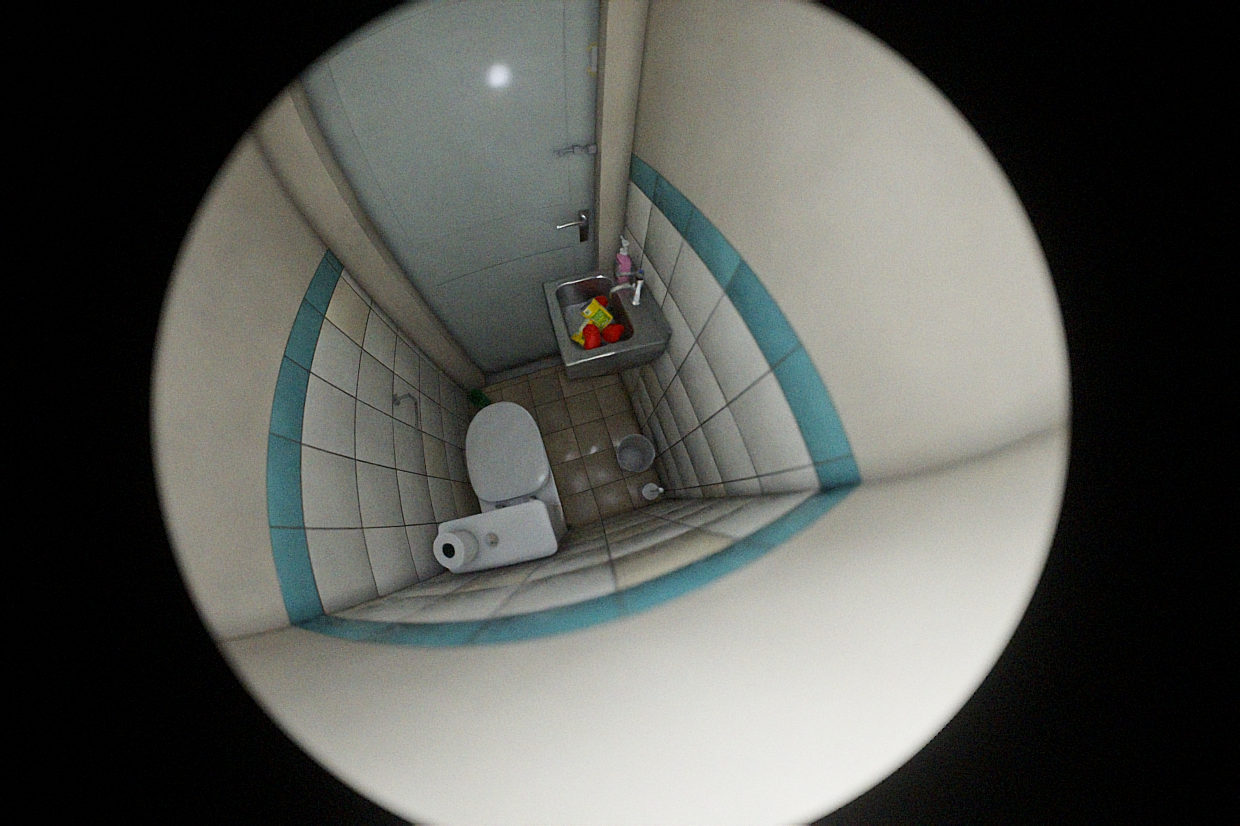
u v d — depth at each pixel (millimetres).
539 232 884
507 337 1432
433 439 1059
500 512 718
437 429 1124
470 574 663
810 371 357
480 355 1491
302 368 378
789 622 123
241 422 180
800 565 192
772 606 153
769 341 433
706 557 332
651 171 552
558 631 227
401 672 128
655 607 235
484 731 74
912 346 176
